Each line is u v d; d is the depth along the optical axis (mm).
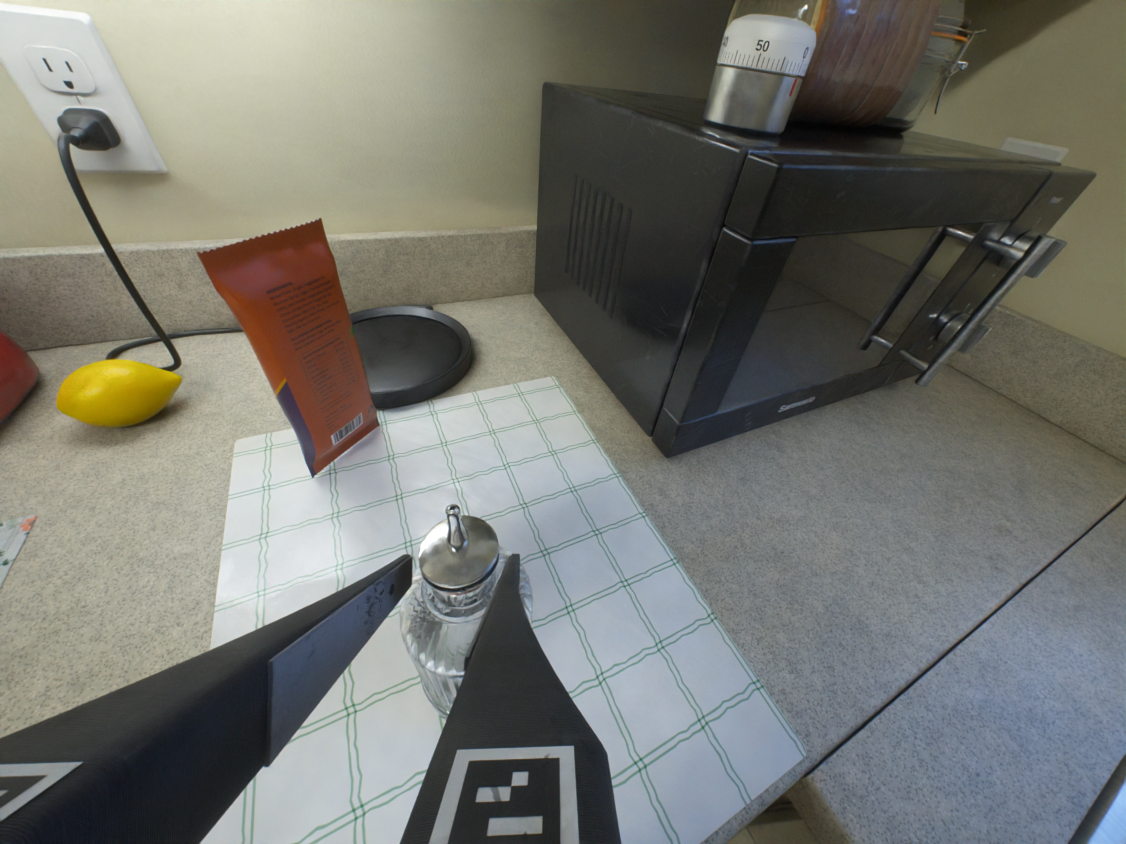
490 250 576
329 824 203
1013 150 530
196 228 438
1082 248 500
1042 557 377
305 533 313
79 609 260
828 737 254
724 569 332
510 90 483
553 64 485
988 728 268
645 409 408
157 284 438
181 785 69
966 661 299
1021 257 373
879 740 256
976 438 501
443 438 401
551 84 435
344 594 128
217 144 405
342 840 199
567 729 66
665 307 344
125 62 349
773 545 354
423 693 247
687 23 519
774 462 430
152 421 377
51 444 347
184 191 416
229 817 201
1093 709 284
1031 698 285
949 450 477
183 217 428
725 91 285
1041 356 538
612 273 406
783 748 247
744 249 260
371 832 202
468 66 451
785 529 368
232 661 87
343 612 119
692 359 328
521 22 447
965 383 596
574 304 499
